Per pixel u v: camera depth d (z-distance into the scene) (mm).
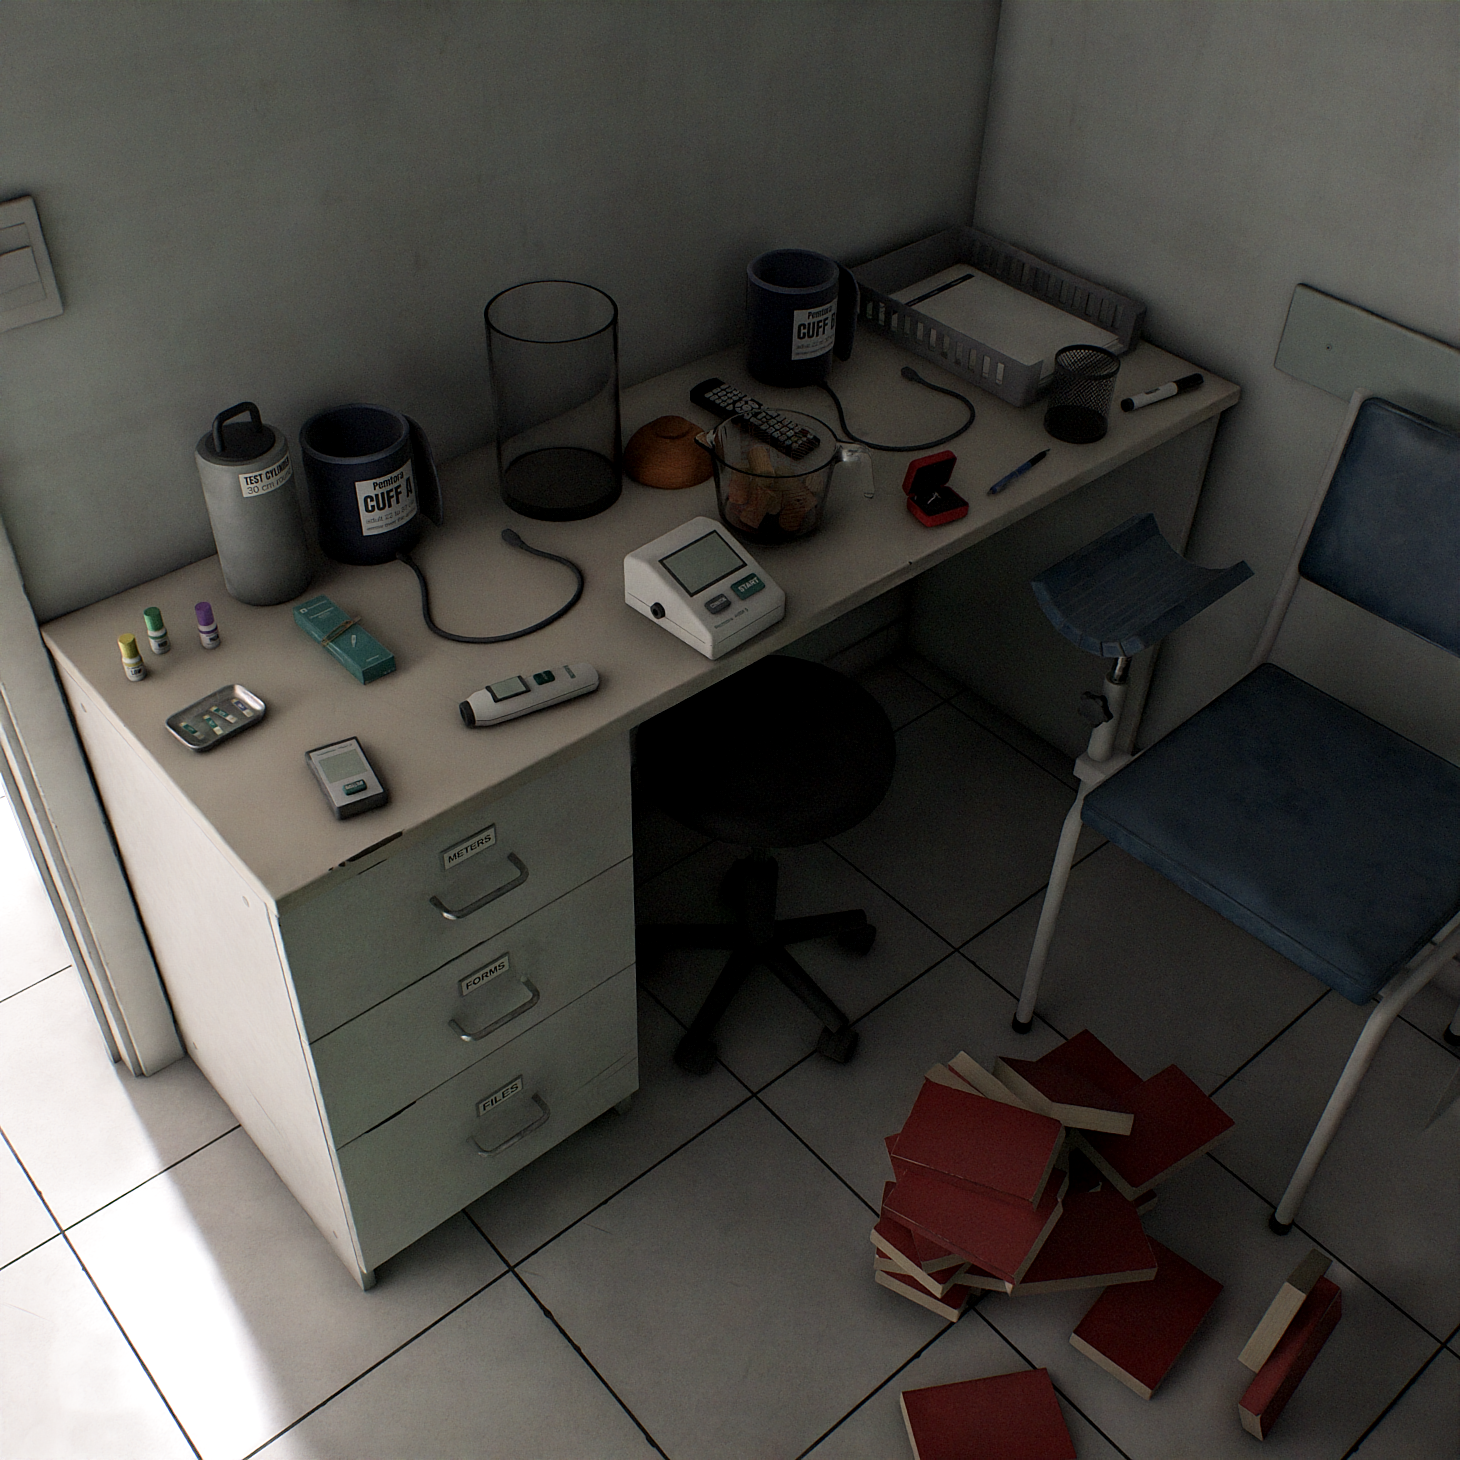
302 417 1809
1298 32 1901
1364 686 2236
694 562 1716
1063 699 2671
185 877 1719
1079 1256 1882
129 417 1667
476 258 1852
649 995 2322
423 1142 1844
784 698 2055
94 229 1538
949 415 2084
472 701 1601
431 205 1774
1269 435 2178
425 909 1620
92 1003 2126
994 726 2776
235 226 1632
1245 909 1829
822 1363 1914
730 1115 2172
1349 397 2043
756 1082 2213
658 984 2338
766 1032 2277
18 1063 2212
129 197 1544
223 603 1756
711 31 1904
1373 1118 2189
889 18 2085
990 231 2404
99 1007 2138
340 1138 1732
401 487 1770
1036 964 2189
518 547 1846
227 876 1559
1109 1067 2118
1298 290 2033
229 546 1703
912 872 2514
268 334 1724
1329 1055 2267
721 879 2495
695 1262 2009
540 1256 2010
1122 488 2369
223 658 1686
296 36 1569
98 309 1583
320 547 1838
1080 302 2259
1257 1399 1779
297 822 1509
